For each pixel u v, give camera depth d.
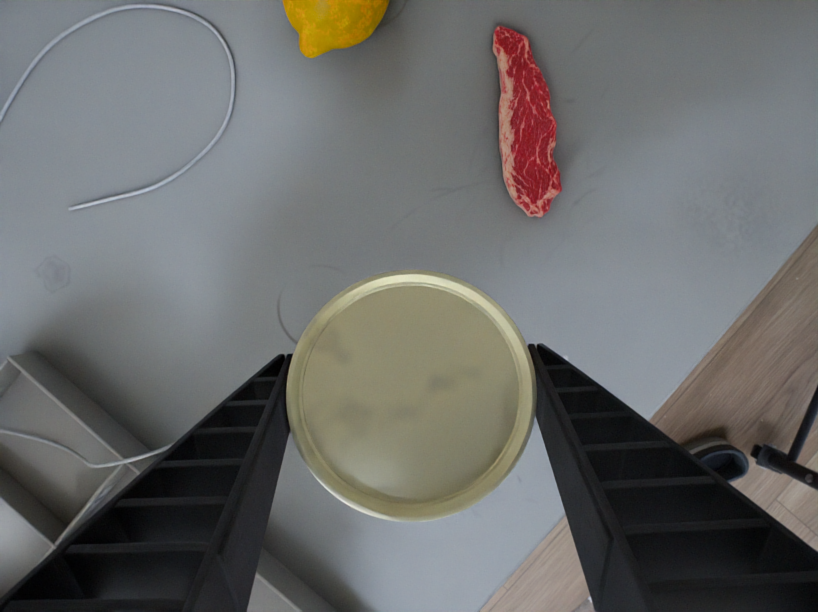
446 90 0.413
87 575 0.106
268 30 0.415
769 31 0.405
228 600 0.108
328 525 0.423
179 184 0.420
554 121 0.402
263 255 0.420
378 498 0.160
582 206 0.412
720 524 0.103
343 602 0.424
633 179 0.411
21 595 0.096
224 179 0.419
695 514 0.118
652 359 0.414
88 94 0.420
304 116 0.416
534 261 0.414
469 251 0.415
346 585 0.424
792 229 0.408
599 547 0.108
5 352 0.427
